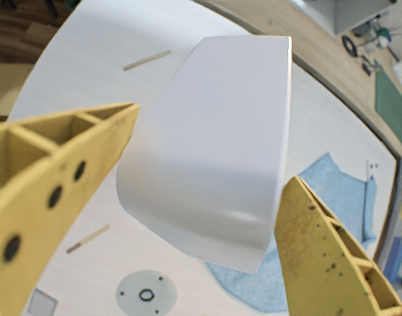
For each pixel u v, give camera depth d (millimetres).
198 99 69
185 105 69
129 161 60
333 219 53
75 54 367
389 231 672
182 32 433
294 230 60
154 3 415
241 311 459
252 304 463
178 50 430
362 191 593
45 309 319
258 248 51
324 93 551
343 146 569
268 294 471
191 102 69
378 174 623
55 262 346
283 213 69
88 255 367
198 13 445
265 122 57
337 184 519
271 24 531
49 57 349
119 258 385
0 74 780
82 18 368
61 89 359
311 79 538
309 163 523
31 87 339
